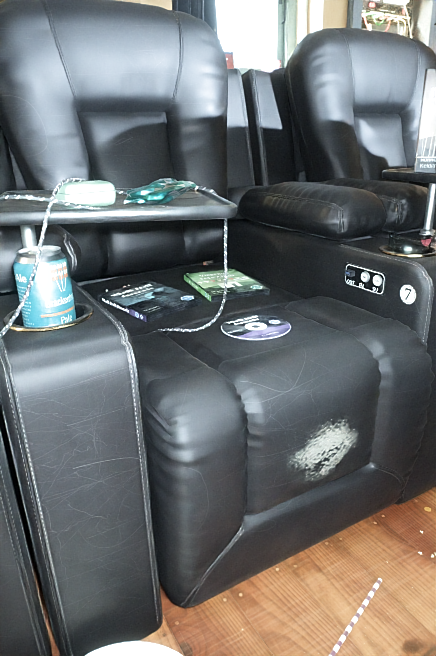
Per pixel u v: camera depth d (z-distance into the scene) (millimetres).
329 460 747
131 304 976
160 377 676
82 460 590
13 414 533
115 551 661
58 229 743
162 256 1226
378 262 912
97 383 569
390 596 839
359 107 1497
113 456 612
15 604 608
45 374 539
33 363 541
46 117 1040
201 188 710
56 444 567
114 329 595
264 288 1057
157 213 570
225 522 680
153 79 1147
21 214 533
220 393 652
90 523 626
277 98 1483
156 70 1143
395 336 812
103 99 1117
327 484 809
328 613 812
